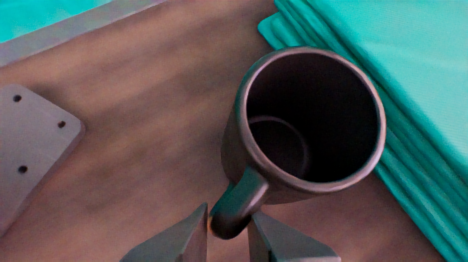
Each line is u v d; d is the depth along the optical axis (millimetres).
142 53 264
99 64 256
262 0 301
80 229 213
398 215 247
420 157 204
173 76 261
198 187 233
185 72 264
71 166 226
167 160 237
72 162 227
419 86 188
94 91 247
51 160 216
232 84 266
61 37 258
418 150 197
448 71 194
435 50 199
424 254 240
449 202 206
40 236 209
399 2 208
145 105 249
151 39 270
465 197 186
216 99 259
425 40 200
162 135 243
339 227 238
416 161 212
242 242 225
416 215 239
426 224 236
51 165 215
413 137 194
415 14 207
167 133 244
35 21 744
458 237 211
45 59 251
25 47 251
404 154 215
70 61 253
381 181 251
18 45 251
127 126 242
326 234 235
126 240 215
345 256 231
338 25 198
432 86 189
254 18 292
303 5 213
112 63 257
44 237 209
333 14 199
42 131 222
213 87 263
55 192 219
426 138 187
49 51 253
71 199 219
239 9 293
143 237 217
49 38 256
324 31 209
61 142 221
